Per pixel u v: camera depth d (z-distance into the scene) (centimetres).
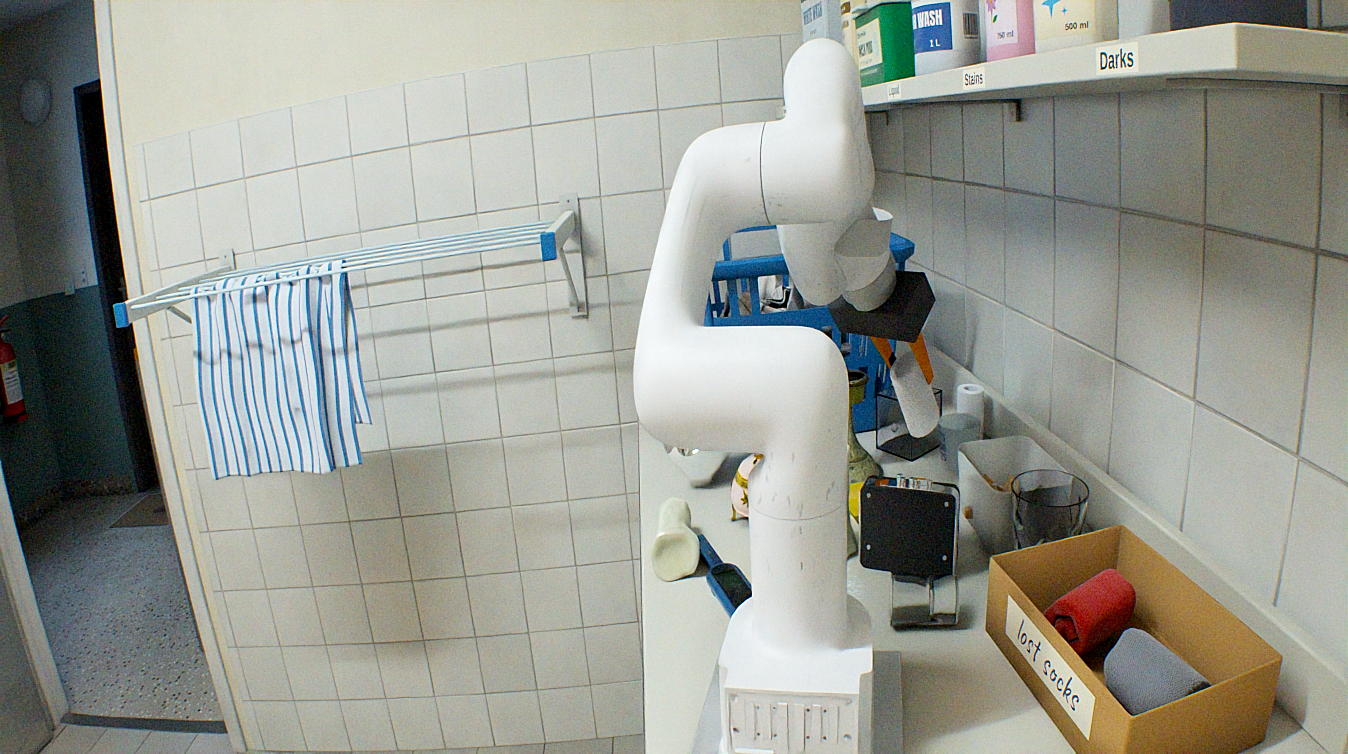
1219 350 63.8
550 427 184.8
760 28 168.7
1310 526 51.9
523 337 180.2
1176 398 71.3
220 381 143.6
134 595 290.5
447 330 179.1
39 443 384.6
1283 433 55.2
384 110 168.1
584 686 199.8
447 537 189.6
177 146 166.7
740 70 169.8
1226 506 63.6
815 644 56.5
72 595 290.6
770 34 168.4
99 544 340.7
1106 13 59.4
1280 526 55.8
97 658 244.9
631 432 185.9
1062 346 95.7
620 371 182.7
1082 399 91.3
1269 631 53.5
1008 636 65.9
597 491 188.6
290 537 188.2
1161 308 73.0
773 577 56.2
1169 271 71.1
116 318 128.2
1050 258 97.1
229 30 162.7
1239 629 52.6
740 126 68.0
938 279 140.3
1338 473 48.5
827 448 53.4
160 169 167.6
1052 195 95.0
